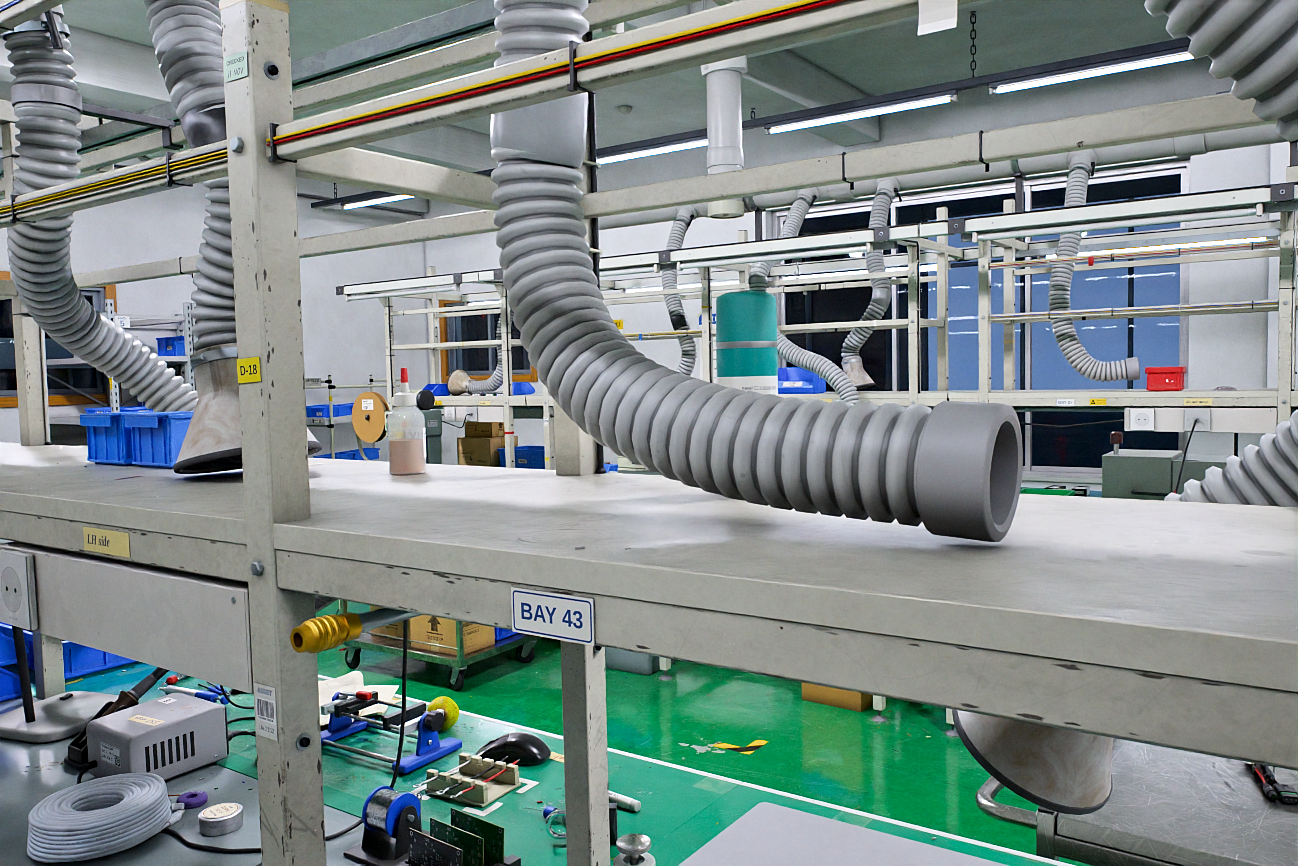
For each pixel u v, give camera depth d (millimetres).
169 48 1150
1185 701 430
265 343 799
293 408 821
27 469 1393
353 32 5730
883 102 5941
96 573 981
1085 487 4638
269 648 818
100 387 7786
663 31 572
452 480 1114
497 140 872
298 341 824
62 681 1990
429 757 1586
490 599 671
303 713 833
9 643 1969
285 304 813
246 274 804
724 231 8317
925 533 690
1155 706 437
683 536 701
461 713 1831
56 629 1038
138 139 1653
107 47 5696
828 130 7116
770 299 902
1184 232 4160
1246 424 3530
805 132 7836
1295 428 812
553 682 4550
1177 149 4038
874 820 1359
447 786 1464
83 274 1788
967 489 602
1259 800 1394
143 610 932
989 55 6427
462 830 1218
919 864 1231
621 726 3964
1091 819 1292
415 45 1426
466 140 8039
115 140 1942
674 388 755
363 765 1594
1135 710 442
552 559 635
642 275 8830
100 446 1448
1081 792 949
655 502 887
